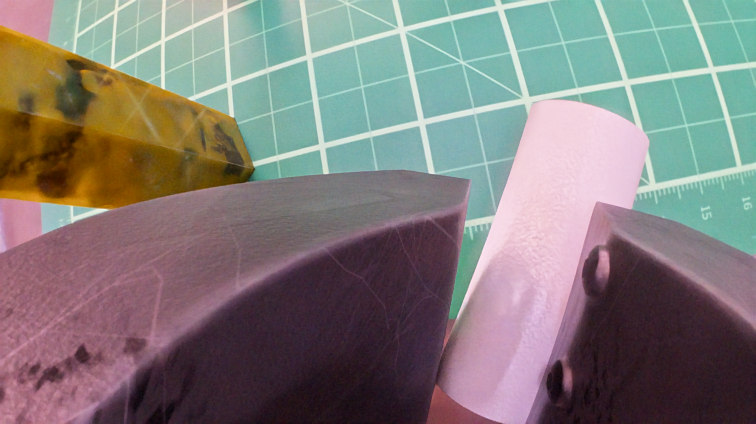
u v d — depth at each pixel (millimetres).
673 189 82
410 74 100
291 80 108
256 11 113
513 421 66
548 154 69
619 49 86
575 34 89
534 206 69
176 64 119
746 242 76
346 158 103
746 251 76
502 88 94
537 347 66
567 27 90
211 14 117
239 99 112
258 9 112
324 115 105
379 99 101
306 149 106
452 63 97
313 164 105
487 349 69
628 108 86
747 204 76
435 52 98
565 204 66
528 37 92
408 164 99
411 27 100
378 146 101
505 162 93
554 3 91
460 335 75
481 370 69
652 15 84
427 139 98
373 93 102
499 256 72
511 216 72
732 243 77
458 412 95
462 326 75
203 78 116
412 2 100
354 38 104
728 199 78
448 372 74
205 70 116
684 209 81
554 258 66
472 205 94
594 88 88
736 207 77
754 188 76
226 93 113
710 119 80
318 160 105
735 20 77
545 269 66
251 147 110
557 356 55
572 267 65
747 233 76
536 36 92
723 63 79
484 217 93
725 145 78
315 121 105
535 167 70
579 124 66
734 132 78
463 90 96
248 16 113
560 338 59
